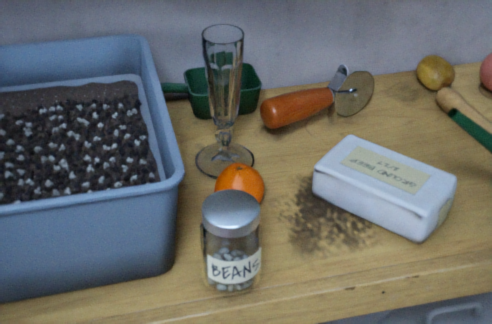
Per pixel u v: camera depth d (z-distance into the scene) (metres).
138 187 0.659
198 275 0.750
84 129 0.826
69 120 0.832
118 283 0.741
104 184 0.745
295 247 0.784
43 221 0.657
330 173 0.811
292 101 0.903
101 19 0.933
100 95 0.884
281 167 0.899
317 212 0.829
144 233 0.699
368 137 0.952
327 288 0.737
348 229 0.808
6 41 0.920
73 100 0.865
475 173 0.892
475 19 1.076
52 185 0.746
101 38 0.889
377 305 0.767
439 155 0.921
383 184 0.791
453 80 1.034
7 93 0.883
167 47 0.978
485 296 1.302
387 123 0.979
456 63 1.115
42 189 0.740
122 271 0.726
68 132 0.813
